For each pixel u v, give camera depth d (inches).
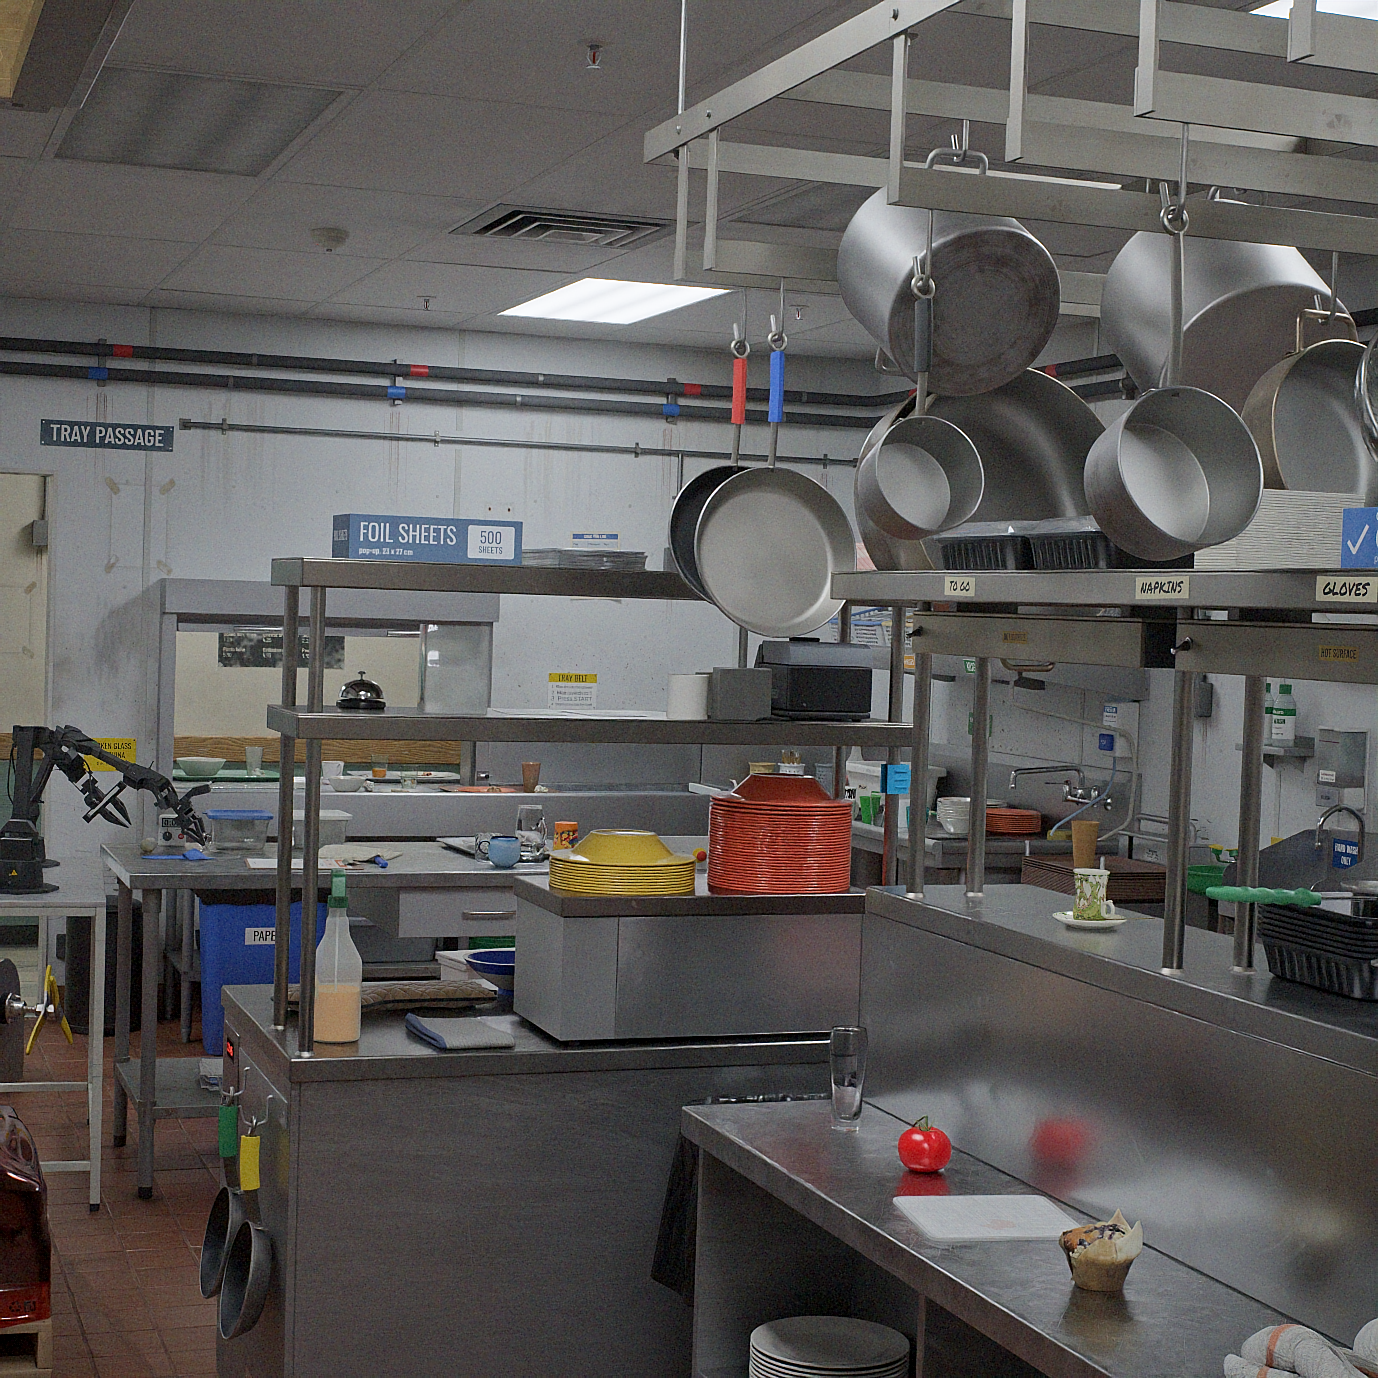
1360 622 256.64
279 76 190.81
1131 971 111.69
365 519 150.95
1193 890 273.62
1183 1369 91.52
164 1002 352.08
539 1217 155.67
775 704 163.73
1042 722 335.90
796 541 144.27
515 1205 155.05
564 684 374.57
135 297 338.98
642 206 247.57
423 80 190.55
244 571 356.23
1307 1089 98.10
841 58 120.14
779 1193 122.87
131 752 351.49
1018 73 102.29
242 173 236.13
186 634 425.45
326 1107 150.35
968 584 119.22
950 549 128.39
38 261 304.73
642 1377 158.73
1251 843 110.72
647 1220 158.34
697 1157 151.06
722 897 159.39
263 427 355.20
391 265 297.84
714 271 145.38
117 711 350.60
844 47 119.80
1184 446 97.34
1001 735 347.70
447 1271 153.63
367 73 188.75
